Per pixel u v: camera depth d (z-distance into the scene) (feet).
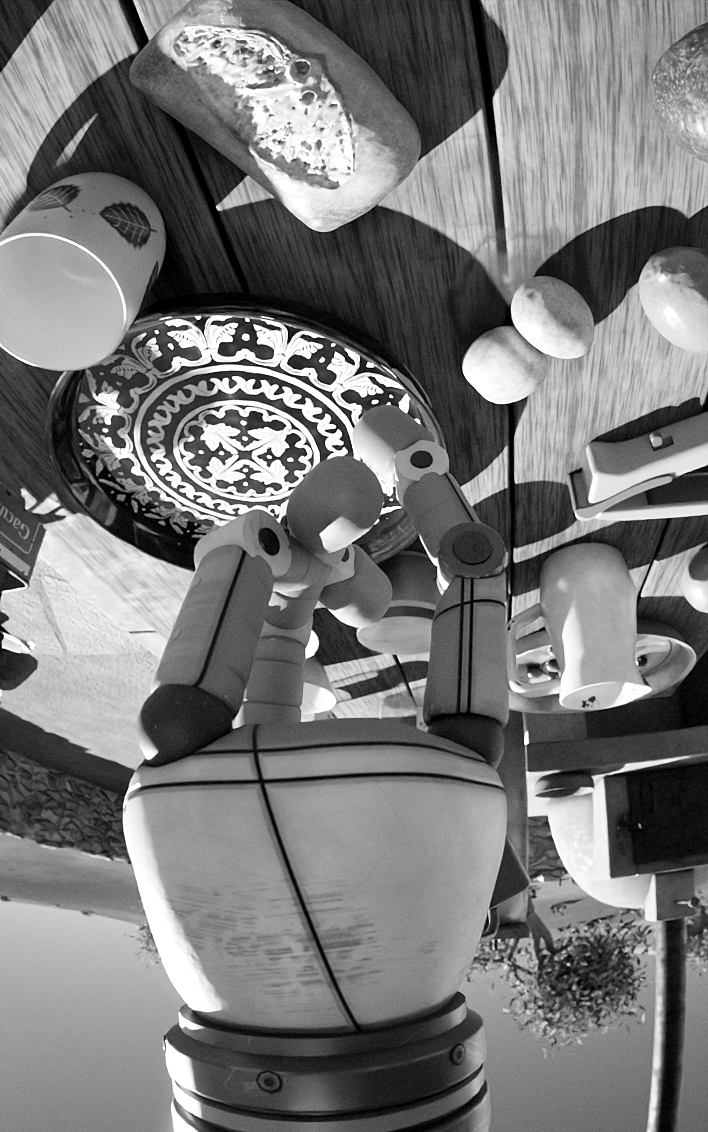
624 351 1.130
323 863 0.248
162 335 1.093
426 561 1.834
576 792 5.529
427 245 0.956
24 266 0.847
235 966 0.235
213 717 0.295
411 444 0.480
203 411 1.288
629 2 0.505
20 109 0.654
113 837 26.025
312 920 0.240
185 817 0.257
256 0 0.502
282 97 0.611
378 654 2.583
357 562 0.483
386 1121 0.198
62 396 1.158
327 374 1.193
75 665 10.433
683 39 0.471
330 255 0.982
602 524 1.686
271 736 0.286
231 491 1.546
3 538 1.820
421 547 1.833
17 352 0.839
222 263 0.992
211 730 0.290
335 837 0.250
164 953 0.262
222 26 0.511
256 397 1.251
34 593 7.841
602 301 1.027
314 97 0.619
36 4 0.487
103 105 0.683
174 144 0.768
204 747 0.279
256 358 1.154
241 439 1.371
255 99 0.616
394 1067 0.214
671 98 0.528
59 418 1.225
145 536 1.664
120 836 26.630
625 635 1.627
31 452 1.451
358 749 0.271
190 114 0.631
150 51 0.546
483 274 1.004
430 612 1.712
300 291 1.053
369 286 1.041
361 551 0.493
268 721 0.450
